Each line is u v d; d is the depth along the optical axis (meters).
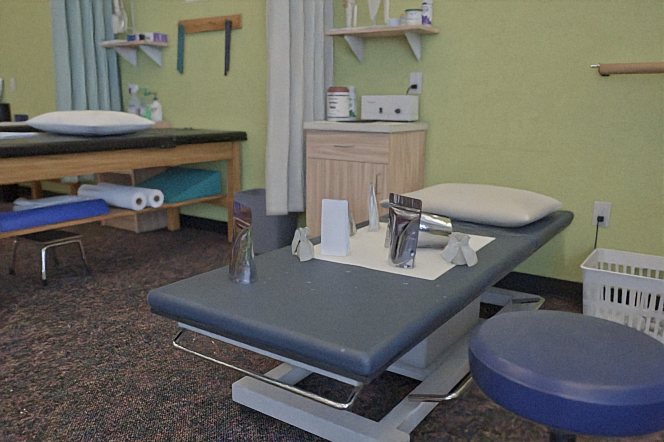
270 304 1.408
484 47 2.830
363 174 2.850
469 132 2.948
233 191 3.769
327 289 1.525
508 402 1.014
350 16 3.086
